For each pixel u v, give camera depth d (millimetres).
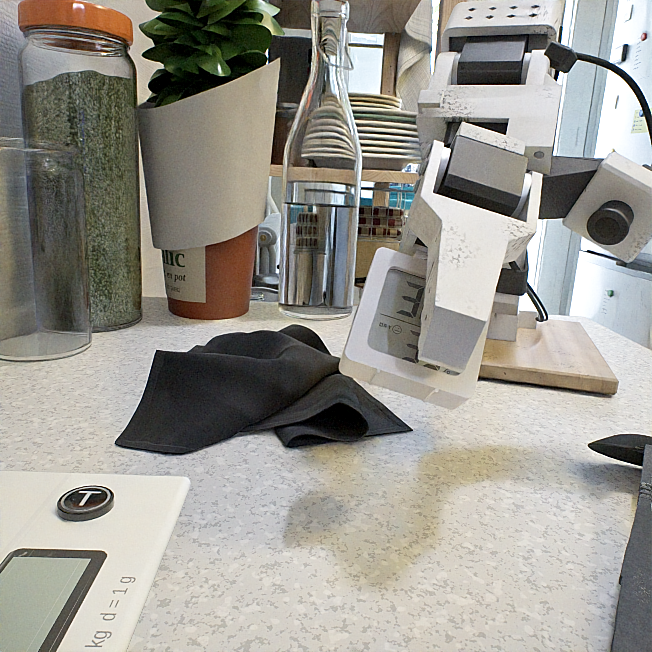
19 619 136
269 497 226
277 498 225
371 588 178
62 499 182
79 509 177
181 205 455
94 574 153
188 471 242
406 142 935
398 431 289
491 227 200
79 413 292
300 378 299
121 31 402
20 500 185
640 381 392
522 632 164
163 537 171
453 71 273
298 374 298
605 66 265
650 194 240
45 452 251
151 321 477
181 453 254
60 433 270
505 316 426
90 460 246
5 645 129
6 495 187
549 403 342
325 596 174
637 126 1883
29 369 351
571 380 360
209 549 192
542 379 365
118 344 410
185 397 280
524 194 213
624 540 210
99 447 258
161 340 425
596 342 488
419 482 243
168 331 450
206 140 436
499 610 172
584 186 255
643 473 223
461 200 214
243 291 502
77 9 378
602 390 357
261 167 474
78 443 261
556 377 362
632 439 252
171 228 464
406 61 1527
